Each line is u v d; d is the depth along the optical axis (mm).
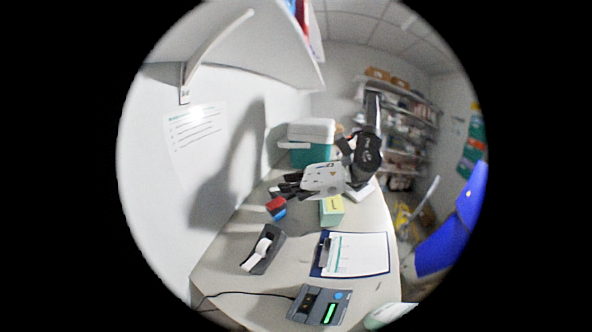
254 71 322
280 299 87
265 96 451
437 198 667
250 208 362
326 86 1414
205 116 193
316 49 526
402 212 936
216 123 237
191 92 124
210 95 187
